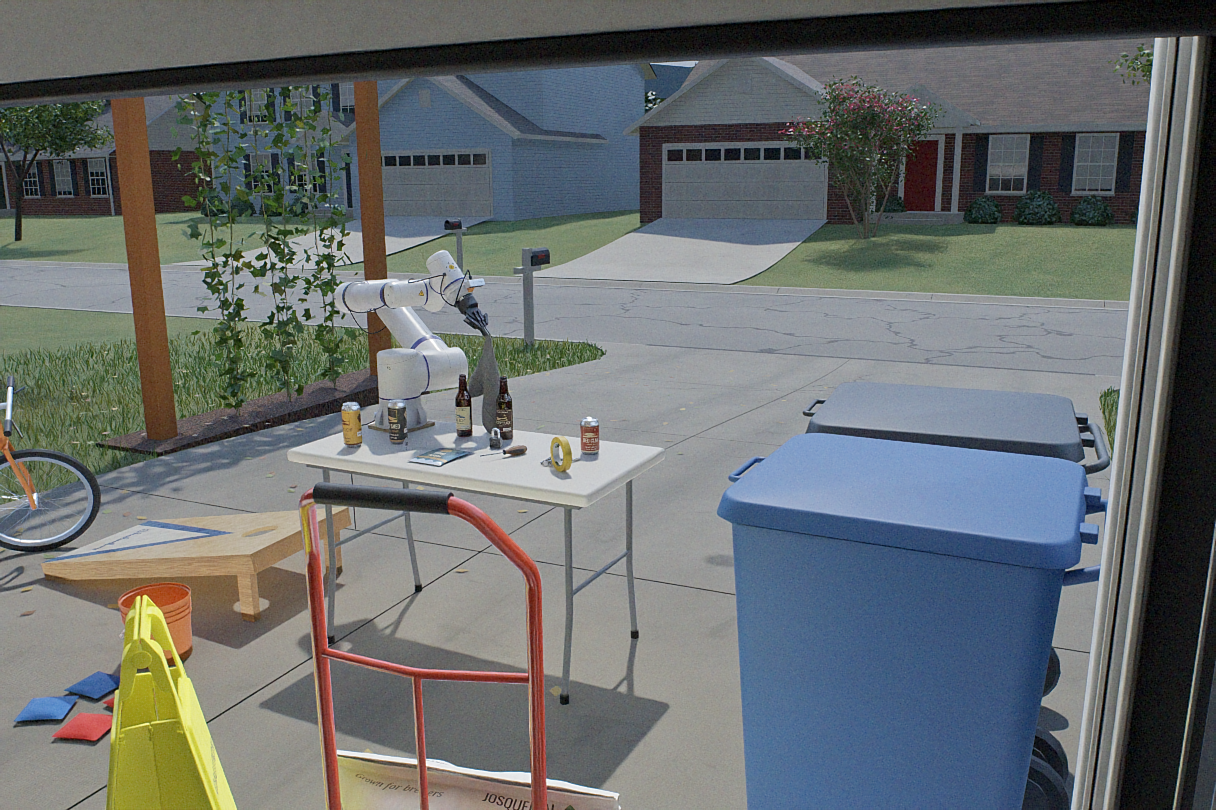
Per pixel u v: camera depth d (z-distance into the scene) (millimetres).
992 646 1905
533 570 1438
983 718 1951
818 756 2143
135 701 1824
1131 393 676
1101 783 728
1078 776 749
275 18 805
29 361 10643
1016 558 1820
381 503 1362
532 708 1491
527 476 3239
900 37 614
